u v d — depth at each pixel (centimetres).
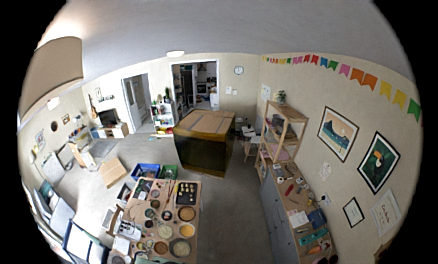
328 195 91.1
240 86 331.4
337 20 19.4
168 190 136.7
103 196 173.7
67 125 223.9
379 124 37.7
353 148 67.0
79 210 117.7
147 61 279.8
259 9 36.9
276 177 146.9
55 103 97.8
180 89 545.1
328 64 85.4
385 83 24.1
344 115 77.5
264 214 165.0
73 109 250.1
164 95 332.7
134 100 389.0
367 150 49.4
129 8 21.8
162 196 128.7
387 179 24.2
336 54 69.4
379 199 26.7
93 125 371.4
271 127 184.2
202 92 730.3
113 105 337.8
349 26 17.3
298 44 89.3
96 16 13.9
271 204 146.4
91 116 348.9
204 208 189.6
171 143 349.0
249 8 37.4
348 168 70.7
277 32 68.9
